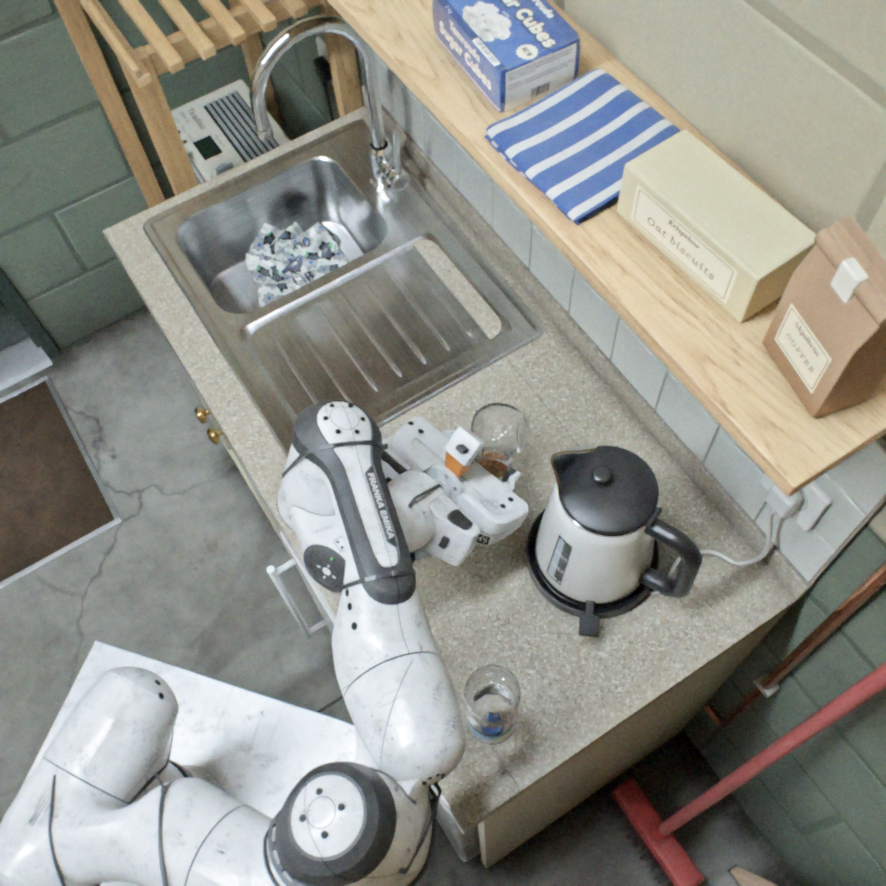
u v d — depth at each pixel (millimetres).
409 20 1041
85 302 2527
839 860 1610
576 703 1178
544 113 946
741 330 815
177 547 2299
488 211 1483
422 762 870
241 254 1739
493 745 1159
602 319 1323
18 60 1929
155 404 2507
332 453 988
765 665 1465
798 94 800
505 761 1149
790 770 1598
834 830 1562
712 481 1269
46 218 2258
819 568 1148
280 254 1737
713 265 803
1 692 2145
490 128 930
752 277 768
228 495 2361
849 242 670
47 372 2577
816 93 782
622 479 1079
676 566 1252
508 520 1133
